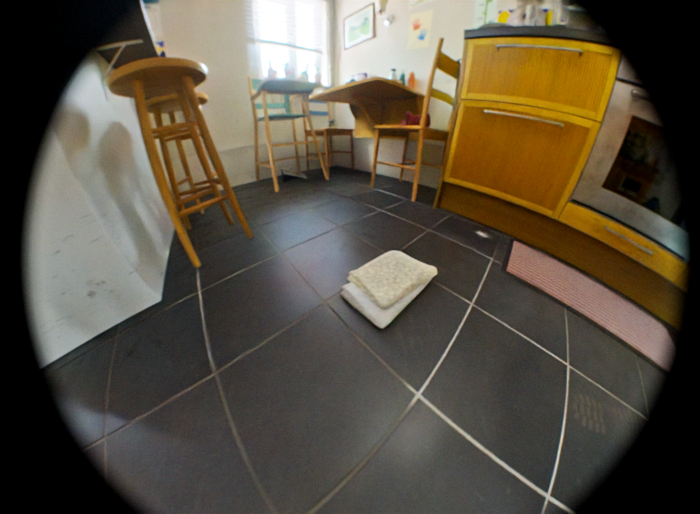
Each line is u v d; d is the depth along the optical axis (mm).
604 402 176
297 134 1783
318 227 786
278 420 238
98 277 257
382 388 289
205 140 440
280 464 185
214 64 930
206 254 615
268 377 296
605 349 265
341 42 1370
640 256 307
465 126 681
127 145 419
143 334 319
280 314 416
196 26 667
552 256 629
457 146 753
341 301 455
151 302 390
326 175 1522
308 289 487
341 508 144
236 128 1343
